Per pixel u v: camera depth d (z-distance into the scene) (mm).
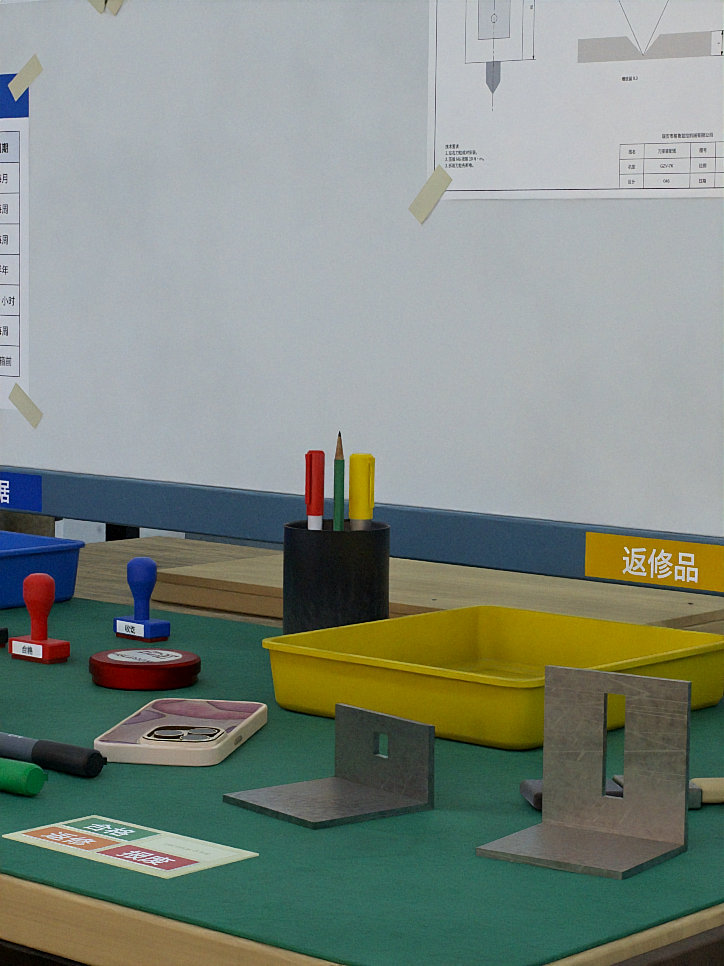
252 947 1042
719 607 2005
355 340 1902
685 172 1690
